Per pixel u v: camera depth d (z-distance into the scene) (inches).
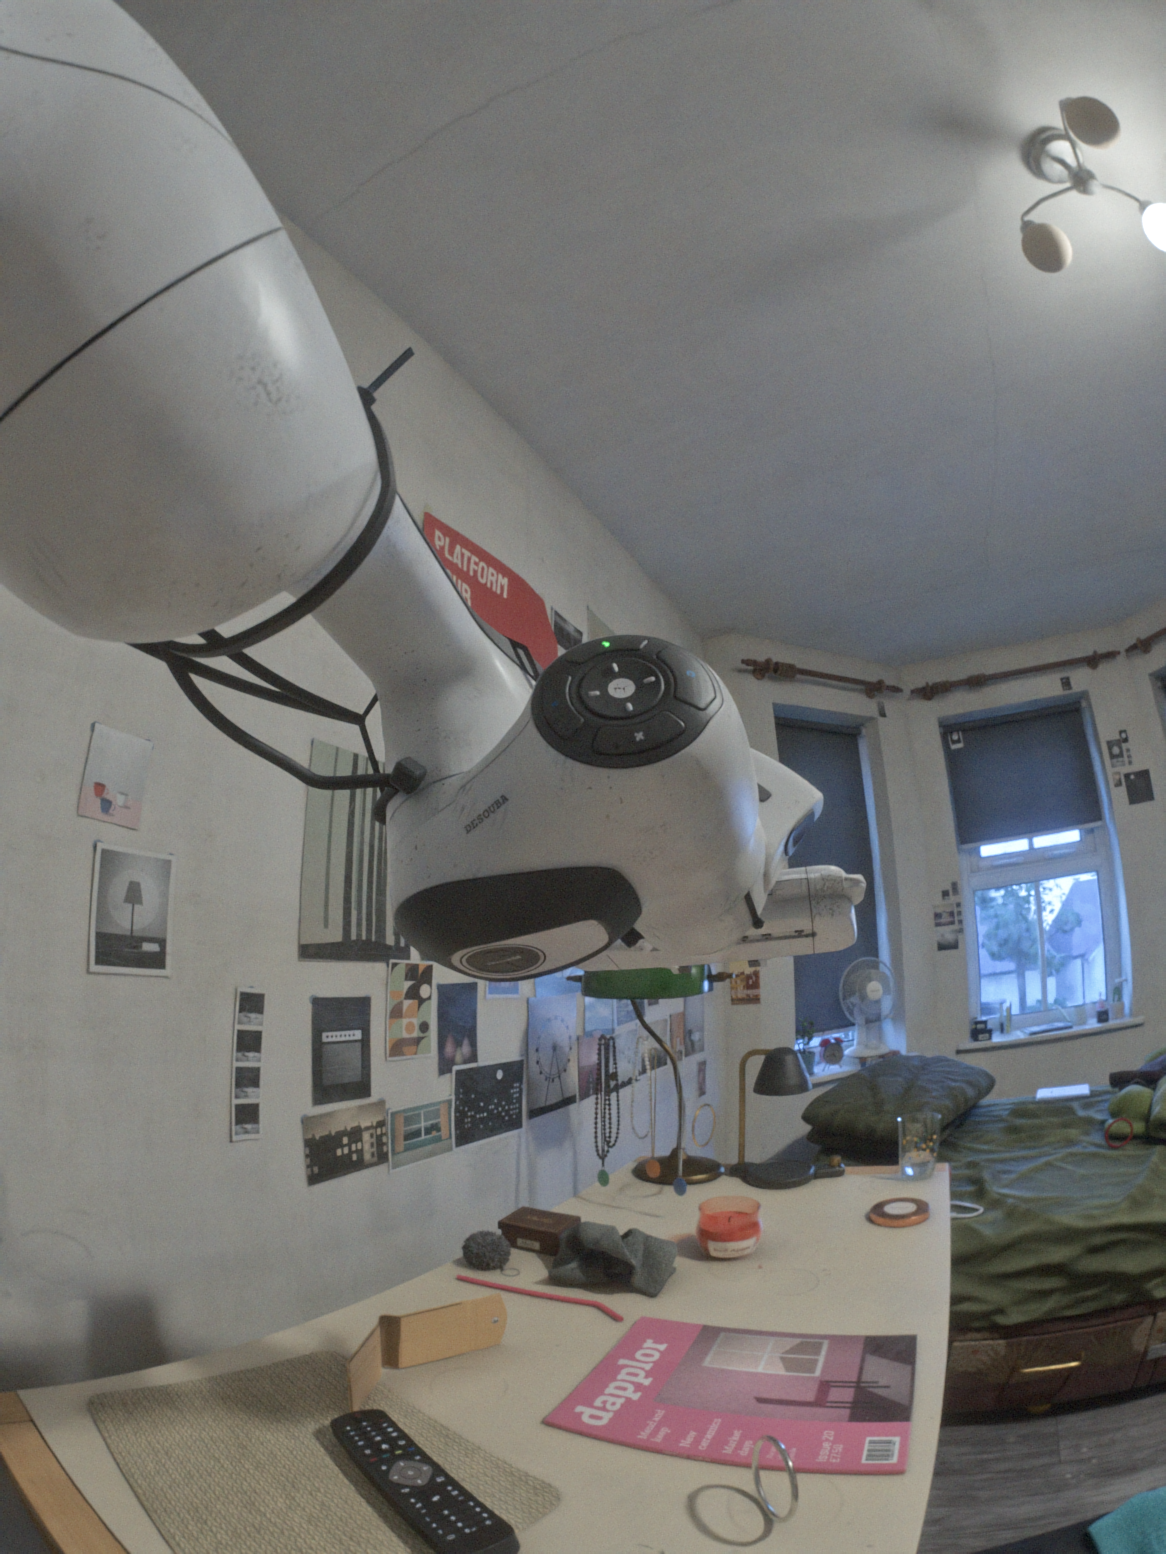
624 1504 9.38
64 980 19.84
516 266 41.17
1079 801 89.80
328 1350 16.69
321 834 33.13
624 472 65.45
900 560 78.12
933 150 26.73
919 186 30.04
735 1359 16.47
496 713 12.14
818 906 14.31
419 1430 12.61
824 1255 24.47
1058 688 92.25
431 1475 9.84
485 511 52.44
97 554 4.16
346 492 5.75
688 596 89.91
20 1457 5.35
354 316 40.48
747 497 68.58
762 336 46.94
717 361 50.19
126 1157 19.78
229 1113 24.75
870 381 50.16
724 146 30.22
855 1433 10.75
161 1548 4.63
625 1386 15.44
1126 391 42.50
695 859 10.17
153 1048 22.50
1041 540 69.43
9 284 2.46
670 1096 65.75
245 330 3.92
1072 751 92.30
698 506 70.63
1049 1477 15.55
